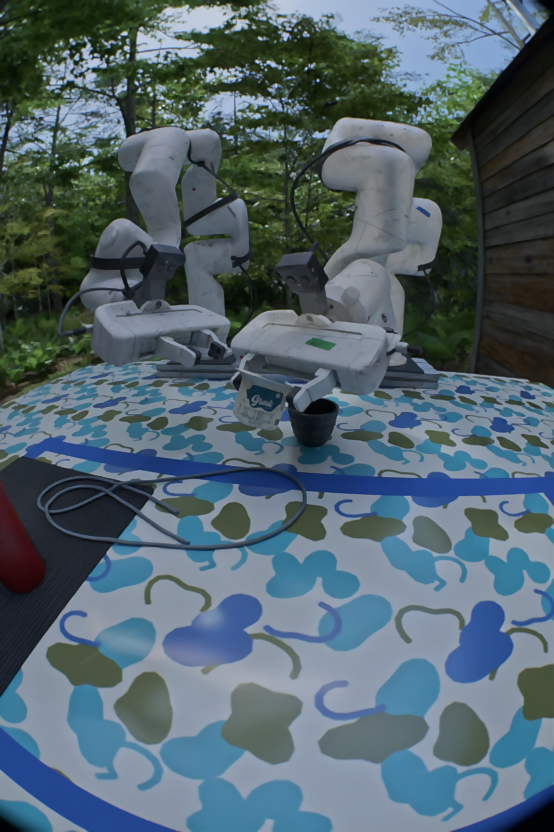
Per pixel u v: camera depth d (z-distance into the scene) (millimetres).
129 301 336
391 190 324
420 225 504
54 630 161
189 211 621
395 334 301
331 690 137
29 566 191
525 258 1430
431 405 573
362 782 67
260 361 371
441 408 557
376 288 370
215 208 615
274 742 103
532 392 633
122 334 281
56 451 436
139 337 298
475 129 1483
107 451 440
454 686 117
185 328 355
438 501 308
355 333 308
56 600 188
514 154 1122
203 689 140
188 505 328
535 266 1328
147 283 351
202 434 491
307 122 2315
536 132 766
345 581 226
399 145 336
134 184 397
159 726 108
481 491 311
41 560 214
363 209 358
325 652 166
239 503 332
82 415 578
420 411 547
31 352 4157
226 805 57
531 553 205
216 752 95
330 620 192
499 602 170
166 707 123
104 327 281
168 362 773
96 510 308
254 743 103
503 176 1387
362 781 68
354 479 364
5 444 452
